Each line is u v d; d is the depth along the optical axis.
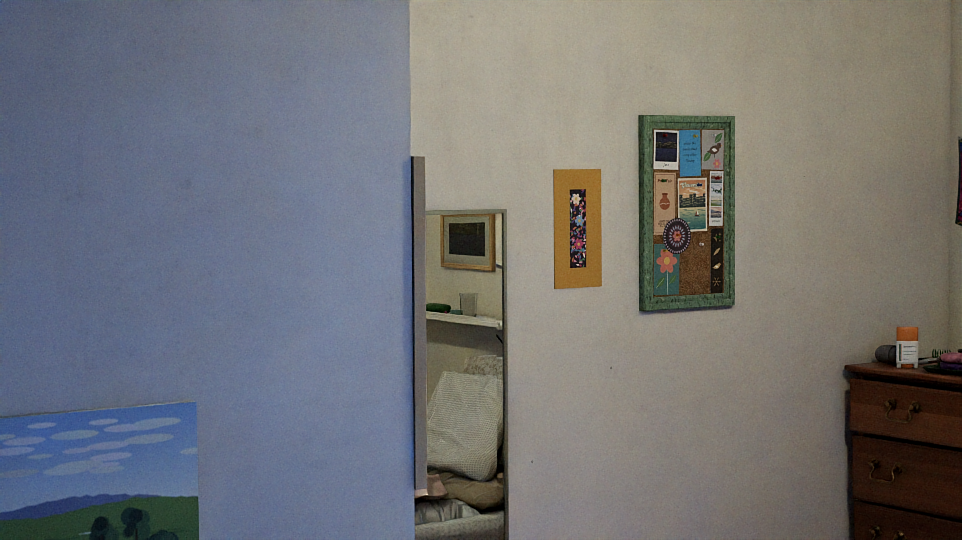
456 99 4.576
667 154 4.947
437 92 4.544
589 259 4.832
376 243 2.719
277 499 2.644
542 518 4.787
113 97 2.475
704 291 5.046
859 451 5.311
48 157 2.427
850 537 5.435
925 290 5.570
